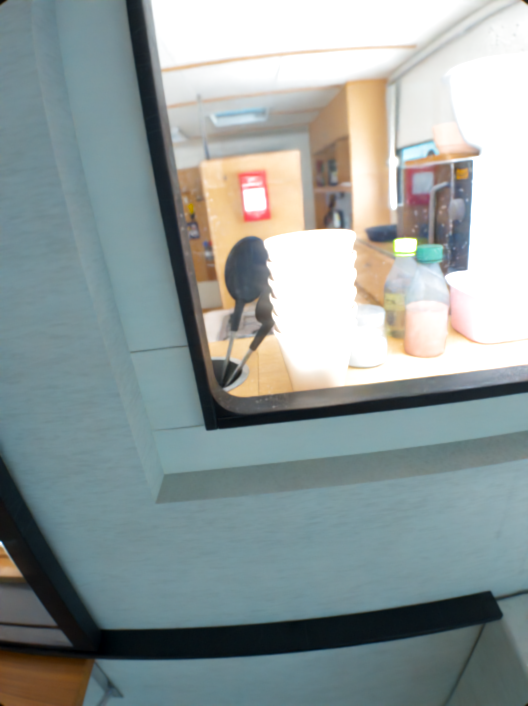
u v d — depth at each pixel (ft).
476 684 1.514
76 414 1.007
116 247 0.965
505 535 1.261
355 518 1.190
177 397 1.150
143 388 1.135
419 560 1.291
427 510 1.187
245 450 1.238
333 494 1.144
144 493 1.126
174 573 1.282
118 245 0.963
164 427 1.193
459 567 1.322
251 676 1.618
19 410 0.999
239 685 1.658
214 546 1.227
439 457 1.187
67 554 1.240
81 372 0.956
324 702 1.777
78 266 0.847
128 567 1.268
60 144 0.774
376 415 1.195
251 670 1.592
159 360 1.099
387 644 1.532
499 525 1.237
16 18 0.625
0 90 0.687
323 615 1.411
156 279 1.002
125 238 0.957
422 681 1.728
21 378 0.959
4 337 0.912
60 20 0.741
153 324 1.053
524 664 1.132
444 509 1.189
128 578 1.294
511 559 1.323
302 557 1.260
